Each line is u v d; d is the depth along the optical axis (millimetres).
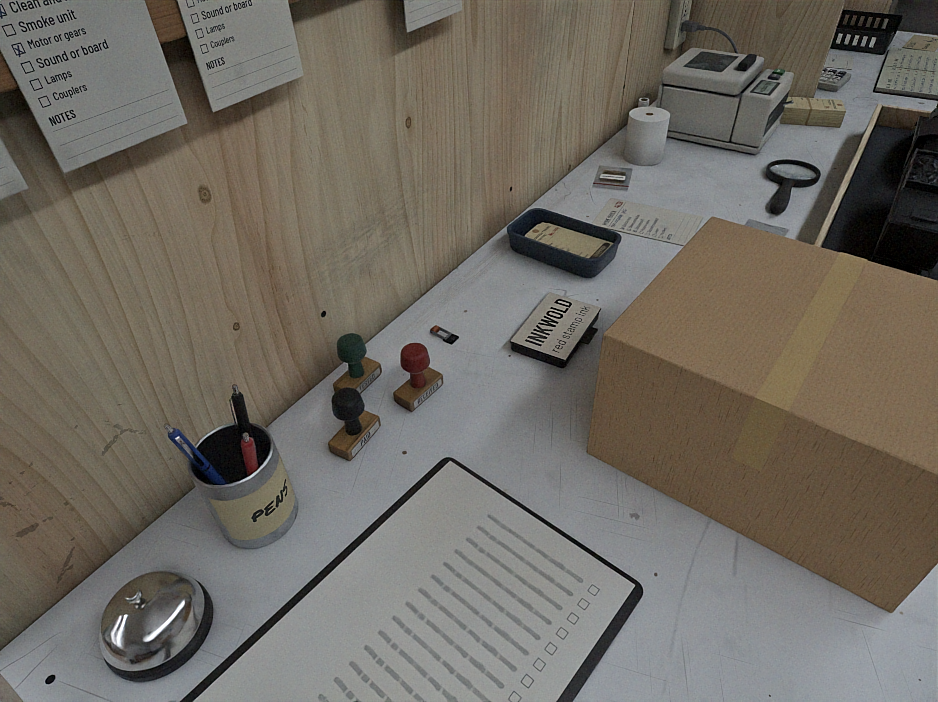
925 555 444
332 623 503
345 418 605
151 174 467
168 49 445
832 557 500
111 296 476
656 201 1006
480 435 651
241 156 527
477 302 824
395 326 793
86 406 491
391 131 673
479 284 854
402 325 794
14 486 466
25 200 403
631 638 489
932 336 501
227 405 617
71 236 435
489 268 882
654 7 1152
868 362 482
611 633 489
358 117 624
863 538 470
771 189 1020
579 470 612
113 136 413
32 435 463
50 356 453
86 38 379
